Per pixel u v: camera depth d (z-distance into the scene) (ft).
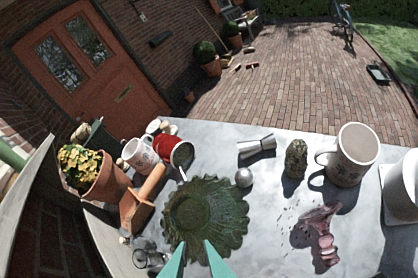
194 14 7.509
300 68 5.664
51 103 3.088
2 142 0.363
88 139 1.868
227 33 9.242
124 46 5.002
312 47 6.331
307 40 7.062
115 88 5.283
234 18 11.266
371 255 0.263
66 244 0.599
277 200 0.825
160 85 6.740
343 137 0.683
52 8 2.040
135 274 0.624
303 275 0.424
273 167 0.988
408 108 1.790
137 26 5.059
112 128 5.439
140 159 1.383
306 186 0.779
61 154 0.893
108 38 4.440
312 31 7.661
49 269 0.290
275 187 0.889
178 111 7.664
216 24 9.347
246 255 0.668
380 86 2.871
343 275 0.295
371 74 3.289
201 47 6.861
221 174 1.151
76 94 3.954
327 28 7.190
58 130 3.395
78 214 1.110
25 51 1.929
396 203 0.280
